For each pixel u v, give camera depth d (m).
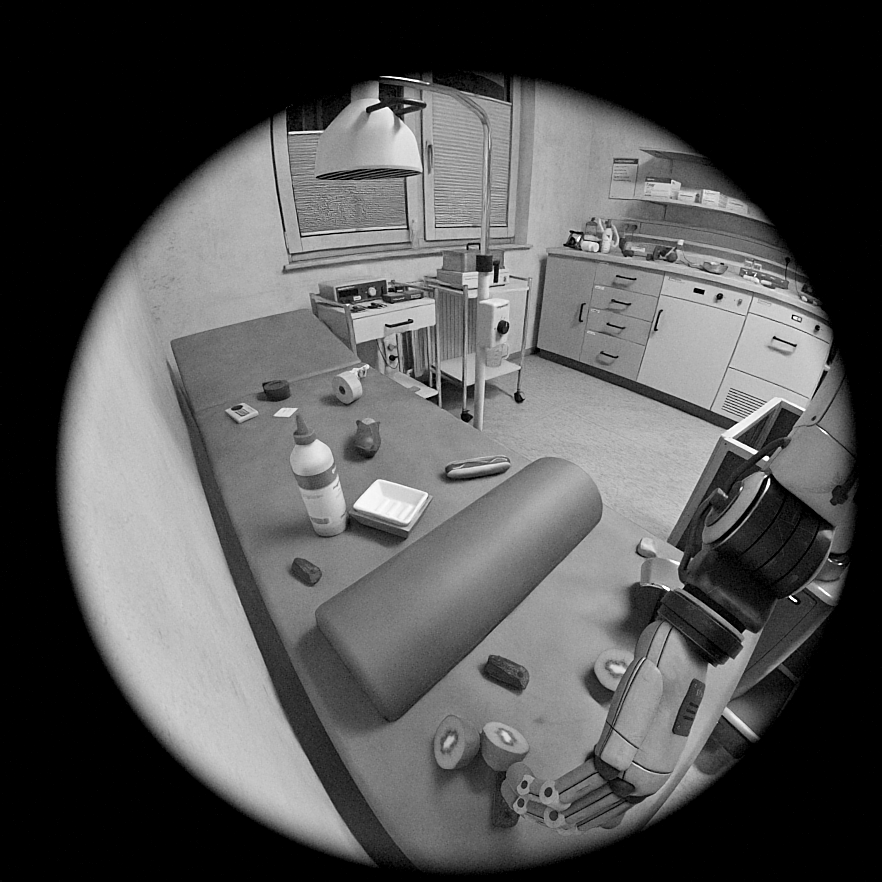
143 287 1.275
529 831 0.303
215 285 1.473
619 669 0.409
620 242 2.244
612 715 0.213
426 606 0.424
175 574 0.297
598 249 2.472
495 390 2.579
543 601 0.526
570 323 2.707
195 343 1.279
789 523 0.205
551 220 2.584
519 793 0.222
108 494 0.216
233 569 0.694
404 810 0.321
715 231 2.047
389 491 0.675
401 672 0.384
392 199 1.886
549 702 0.412
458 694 0.421
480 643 0.475
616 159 2.340
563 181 2.459
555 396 2.501
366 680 0.366
